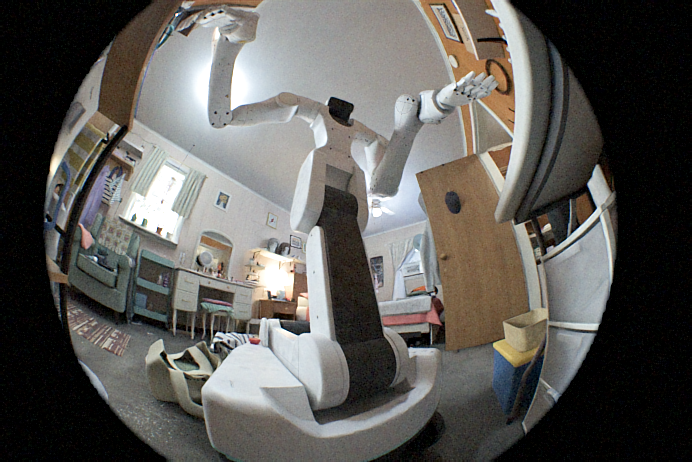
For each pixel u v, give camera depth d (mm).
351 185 574
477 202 1449
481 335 982
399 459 131
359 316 309
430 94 350
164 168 1622
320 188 467
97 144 103
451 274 1405
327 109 635
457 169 1700
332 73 1288
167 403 193
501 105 622
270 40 917
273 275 2876
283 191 2984
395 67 1167
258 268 2565
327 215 443
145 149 1372
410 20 670
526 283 881
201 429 165
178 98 1193
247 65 1113
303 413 160
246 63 1090
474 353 835
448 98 290
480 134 1342
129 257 841
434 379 233
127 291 746
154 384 210
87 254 447
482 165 1500
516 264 997
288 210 3539
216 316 1855
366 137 738
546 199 243
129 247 1029
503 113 652
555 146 91
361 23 793
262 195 3072
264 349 416
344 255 389
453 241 1504
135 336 559
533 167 175
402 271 3810
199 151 2013
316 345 241
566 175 139
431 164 2304
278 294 2632
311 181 462
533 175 191
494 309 1004
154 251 1406
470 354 850
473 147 1569
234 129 1801
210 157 2153
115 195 968
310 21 783
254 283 2380
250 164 2375
